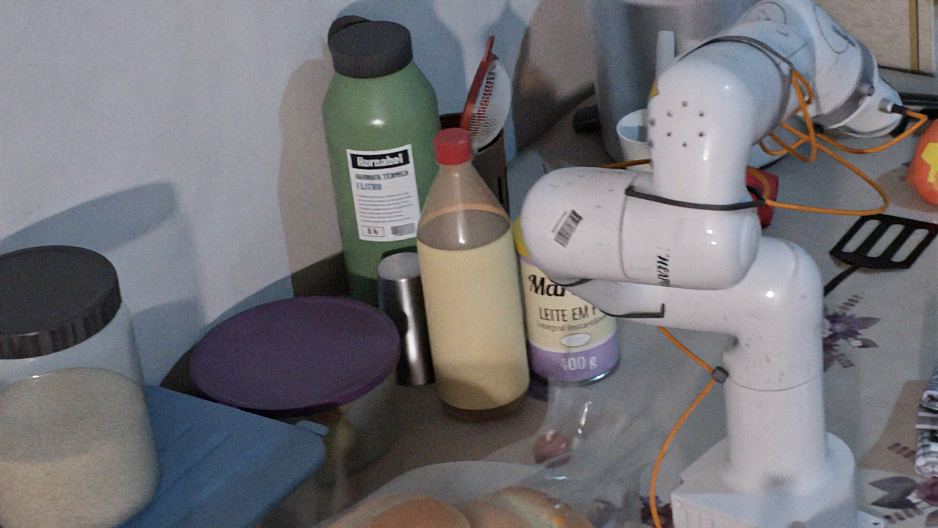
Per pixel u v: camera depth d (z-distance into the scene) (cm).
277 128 238.2
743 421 201.9
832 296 243.7
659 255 178.2
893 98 202.7
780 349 197.1
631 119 258.4
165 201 226.8
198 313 234.0
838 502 203.9
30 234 213.0
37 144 211.5
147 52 220.7
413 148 235.1
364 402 236.4
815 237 253.7
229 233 235.4
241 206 236.1
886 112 201.0
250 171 236.1
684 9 255.0
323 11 240.4
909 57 279.0
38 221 213.5
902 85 276.8
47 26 209.6
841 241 251.8
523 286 232.4
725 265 177.2
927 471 216.3
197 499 206.4
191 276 232.0
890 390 228.7
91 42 214.4
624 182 180.3
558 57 277.0
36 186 212.4
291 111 239.4
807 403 200.7
